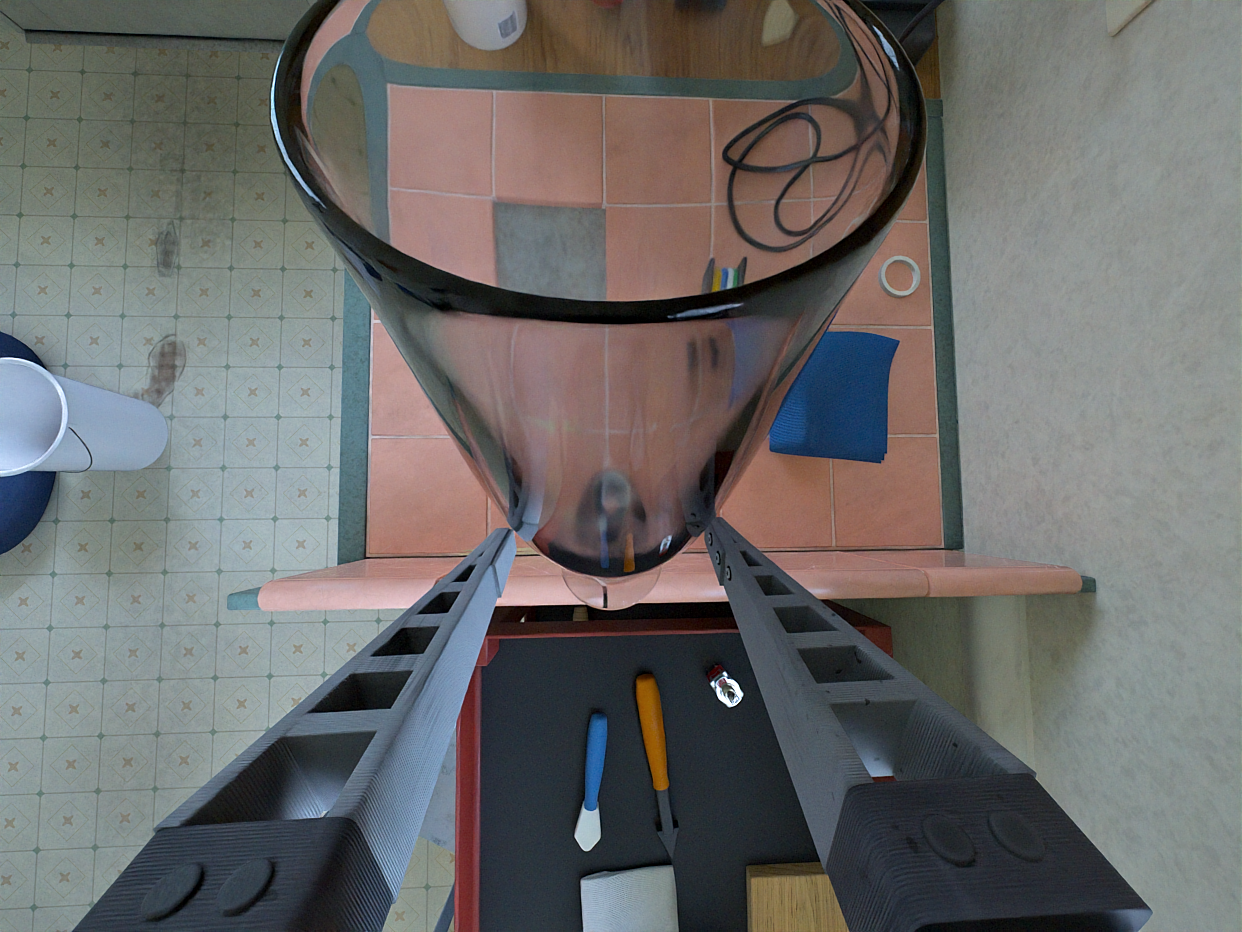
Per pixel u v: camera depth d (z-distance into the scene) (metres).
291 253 1.292
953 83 0.425
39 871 1.172
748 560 0.102
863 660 0.069
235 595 0.275
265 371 1.270
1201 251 0.249
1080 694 0.314
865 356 0.406
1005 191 0.370
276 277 1.286
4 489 1.125
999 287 0.377
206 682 1.217
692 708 0.462
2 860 1.169
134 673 1.209
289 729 0.059
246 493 1.249
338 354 1.283
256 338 1.274
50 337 1.245
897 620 0.508
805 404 0.387
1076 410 0.316
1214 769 0.245
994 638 0.366
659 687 0.461
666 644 0.464
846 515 0.411
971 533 0.408
